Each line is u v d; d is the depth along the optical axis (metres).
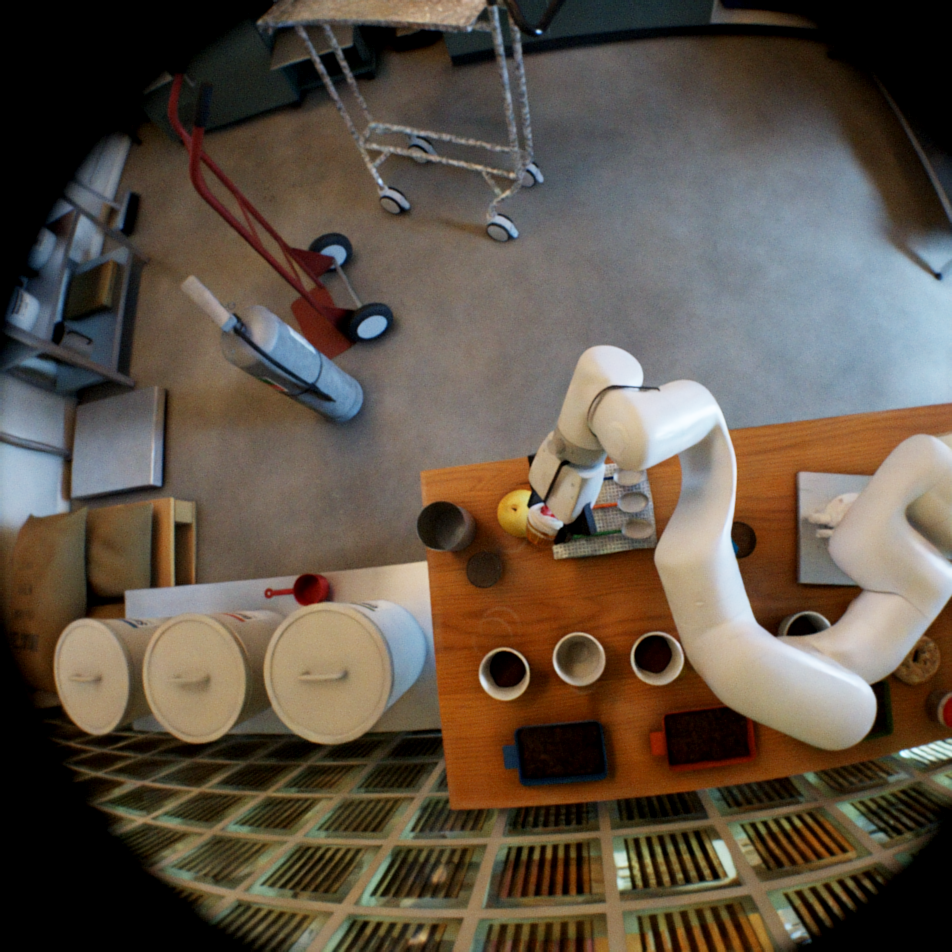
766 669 0.428
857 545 0.521
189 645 1.058
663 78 2.047
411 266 2.000
